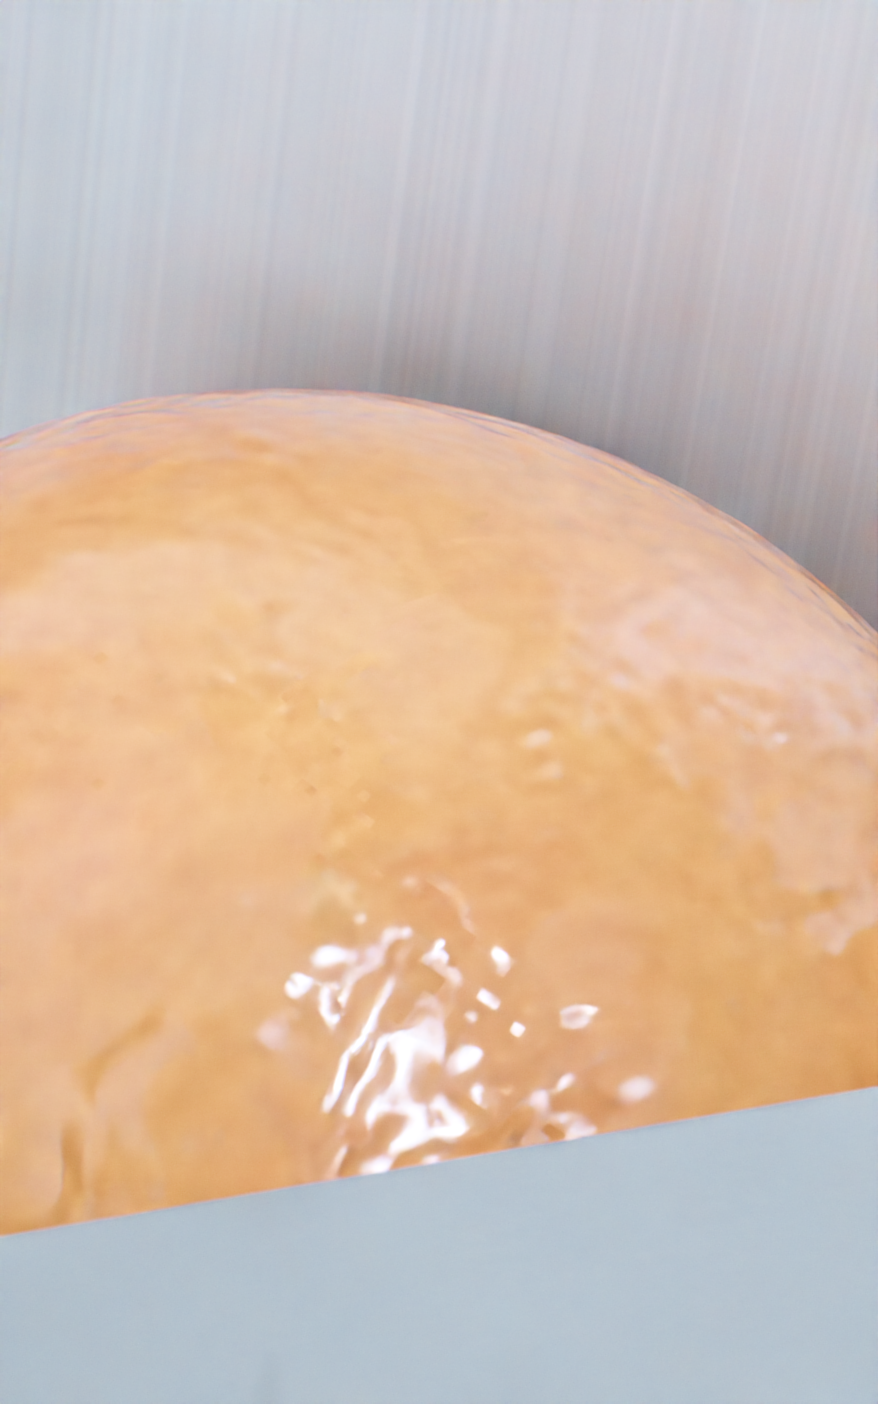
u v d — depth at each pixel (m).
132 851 0.136
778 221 0.186
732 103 0.184
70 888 0.136
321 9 0.185
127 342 0.194
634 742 0.144
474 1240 0.099
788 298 0.188
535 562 0.149
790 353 0.189
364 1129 0.134
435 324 0.191
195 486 0.149
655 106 0.185
